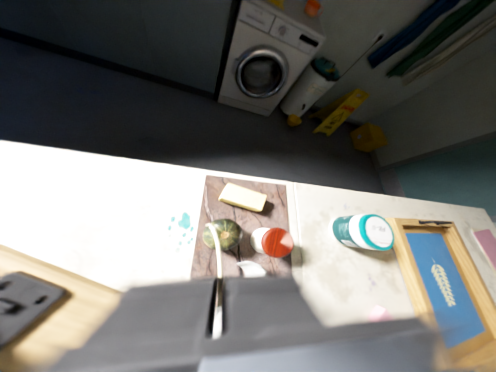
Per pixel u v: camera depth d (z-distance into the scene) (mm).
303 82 1530
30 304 183
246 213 349
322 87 1508
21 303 181
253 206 328
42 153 261
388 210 548
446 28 1255
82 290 208
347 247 420
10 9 916
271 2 922
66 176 261
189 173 339
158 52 1128
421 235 554
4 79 1005
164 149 1213
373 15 1237
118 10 912
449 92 1661
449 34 1274
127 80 1324
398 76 1723
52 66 1144
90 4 889
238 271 298
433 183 1658
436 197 1620
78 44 1087
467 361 402
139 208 281
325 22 1284
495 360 413
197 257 283
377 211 524
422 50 1385
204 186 337
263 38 1042
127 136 1149
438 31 1274
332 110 1913
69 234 236
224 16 930
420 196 1736
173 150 1236
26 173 244
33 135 950
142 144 1166
